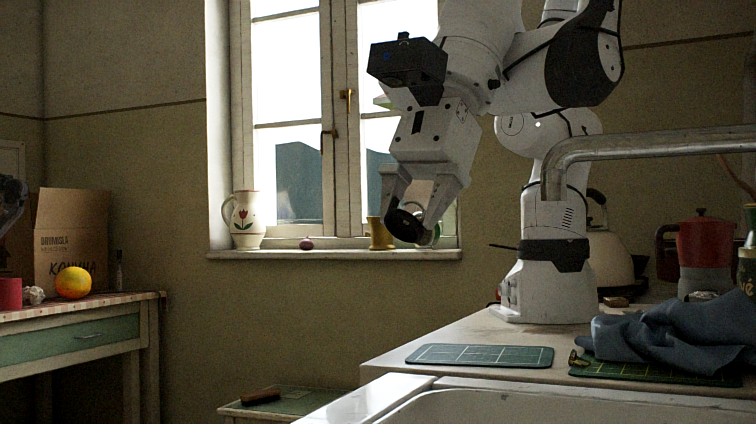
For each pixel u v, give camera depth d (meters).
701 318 0.756
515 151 1.119
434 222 0.667
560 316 1.119
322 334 2.361
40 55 2.956
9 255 2.414
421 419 0.681
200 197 2.592
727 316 0.743
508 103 0.806
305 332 2.391
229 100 2.707
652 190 1.907
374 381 0.756
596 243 1.503
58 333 2.220
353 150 2.466
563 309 1.122
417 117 0.707
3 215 2.216
